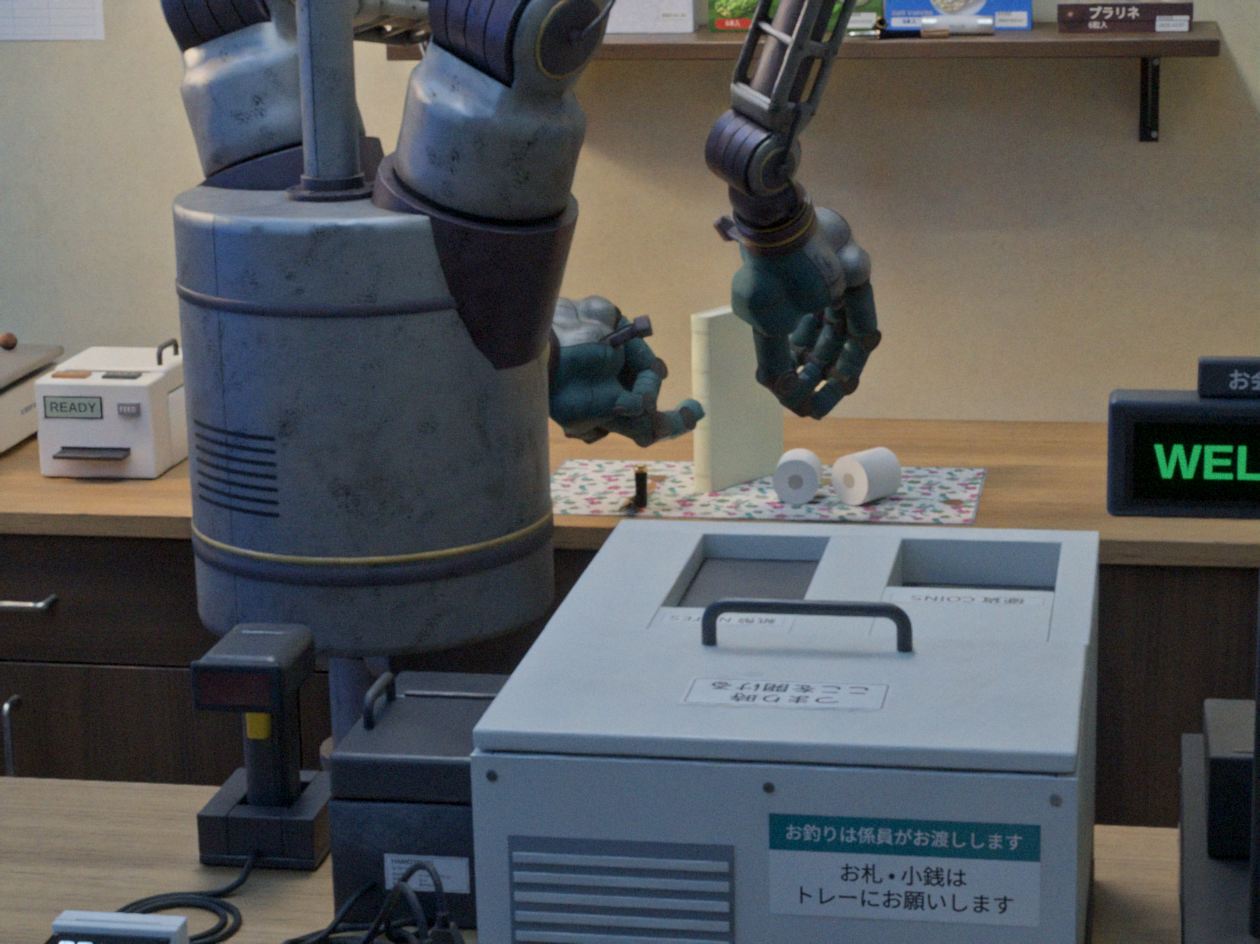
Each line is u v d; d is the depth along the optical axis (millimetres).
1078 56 3299
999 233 3587
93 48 3747
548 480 2715
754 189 2844
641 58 3394
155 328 3829
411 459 2562
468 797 1944
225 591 2646
